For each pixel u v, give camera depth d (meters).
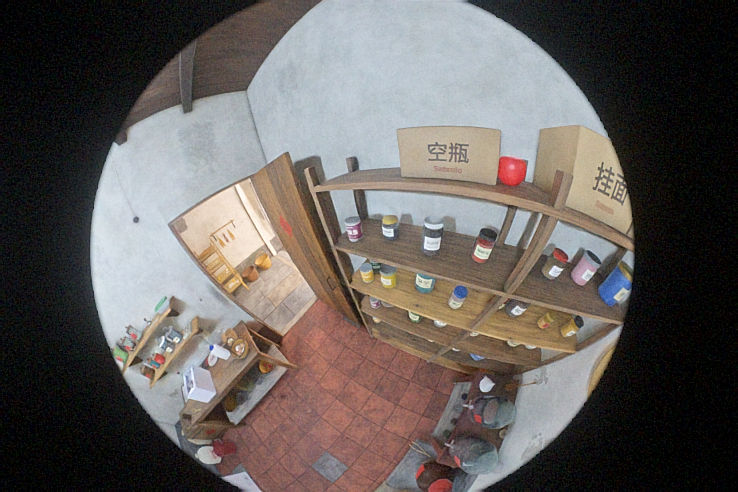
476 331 0.490
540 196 0.176
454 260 0.473
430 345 1.002
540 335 0.309
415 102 0.366
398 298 0.747
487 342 0.632
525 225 0.388
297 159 0.906
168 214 0.494
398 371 1.226
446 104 0.315
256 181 0.975
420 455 0.385
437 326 0.839
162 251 0.485
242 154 0.900
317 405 0.983
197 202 0.698
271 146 0.953
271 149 0.978
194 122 0.402
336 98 0.484
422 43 0.160
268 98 0.608
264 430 0.621
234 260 2.736
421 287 0.709
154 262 0.421
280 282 2.736
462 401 0.699
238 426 0.514
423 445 0.468
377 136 0.549
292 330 1.834
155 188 0.340
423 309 0.660
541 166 0.189
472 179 0.268
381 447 0.557
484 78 0.165
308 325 1.885
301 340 1.698
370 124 0.522
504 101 0.183
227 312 1.061
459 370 0.951
